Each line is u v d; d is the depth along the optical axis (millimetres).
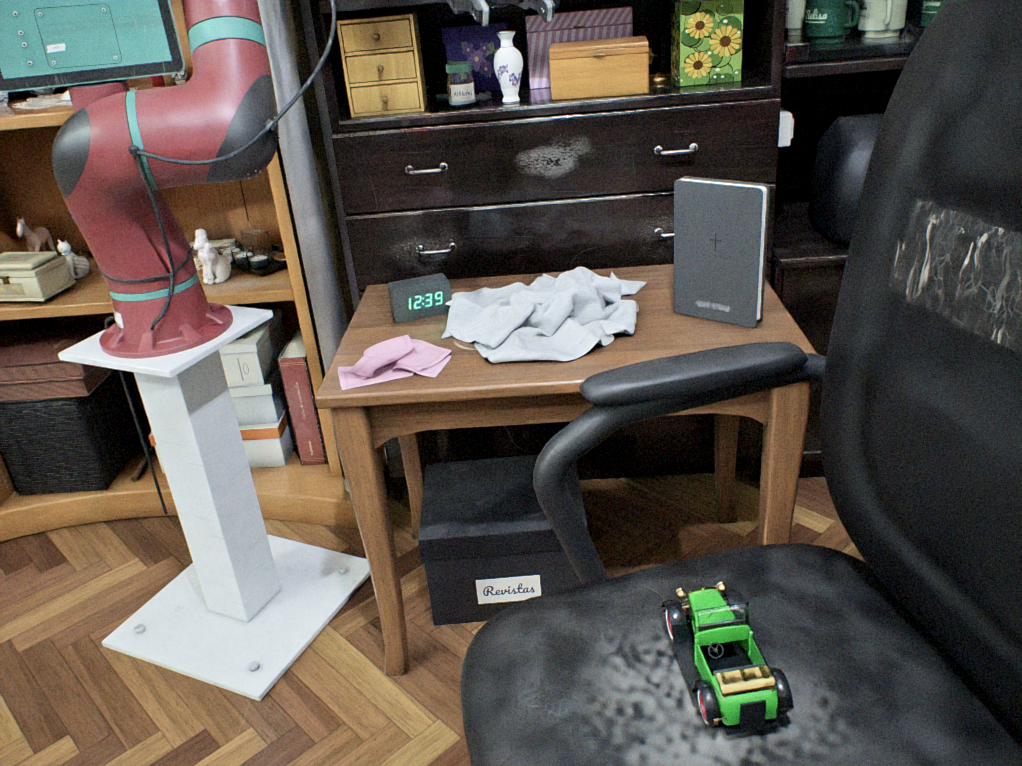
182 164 1143
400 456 1887
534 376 1226
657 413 925
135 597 1734
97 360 1338
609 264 1675
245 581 1599
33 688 1533
